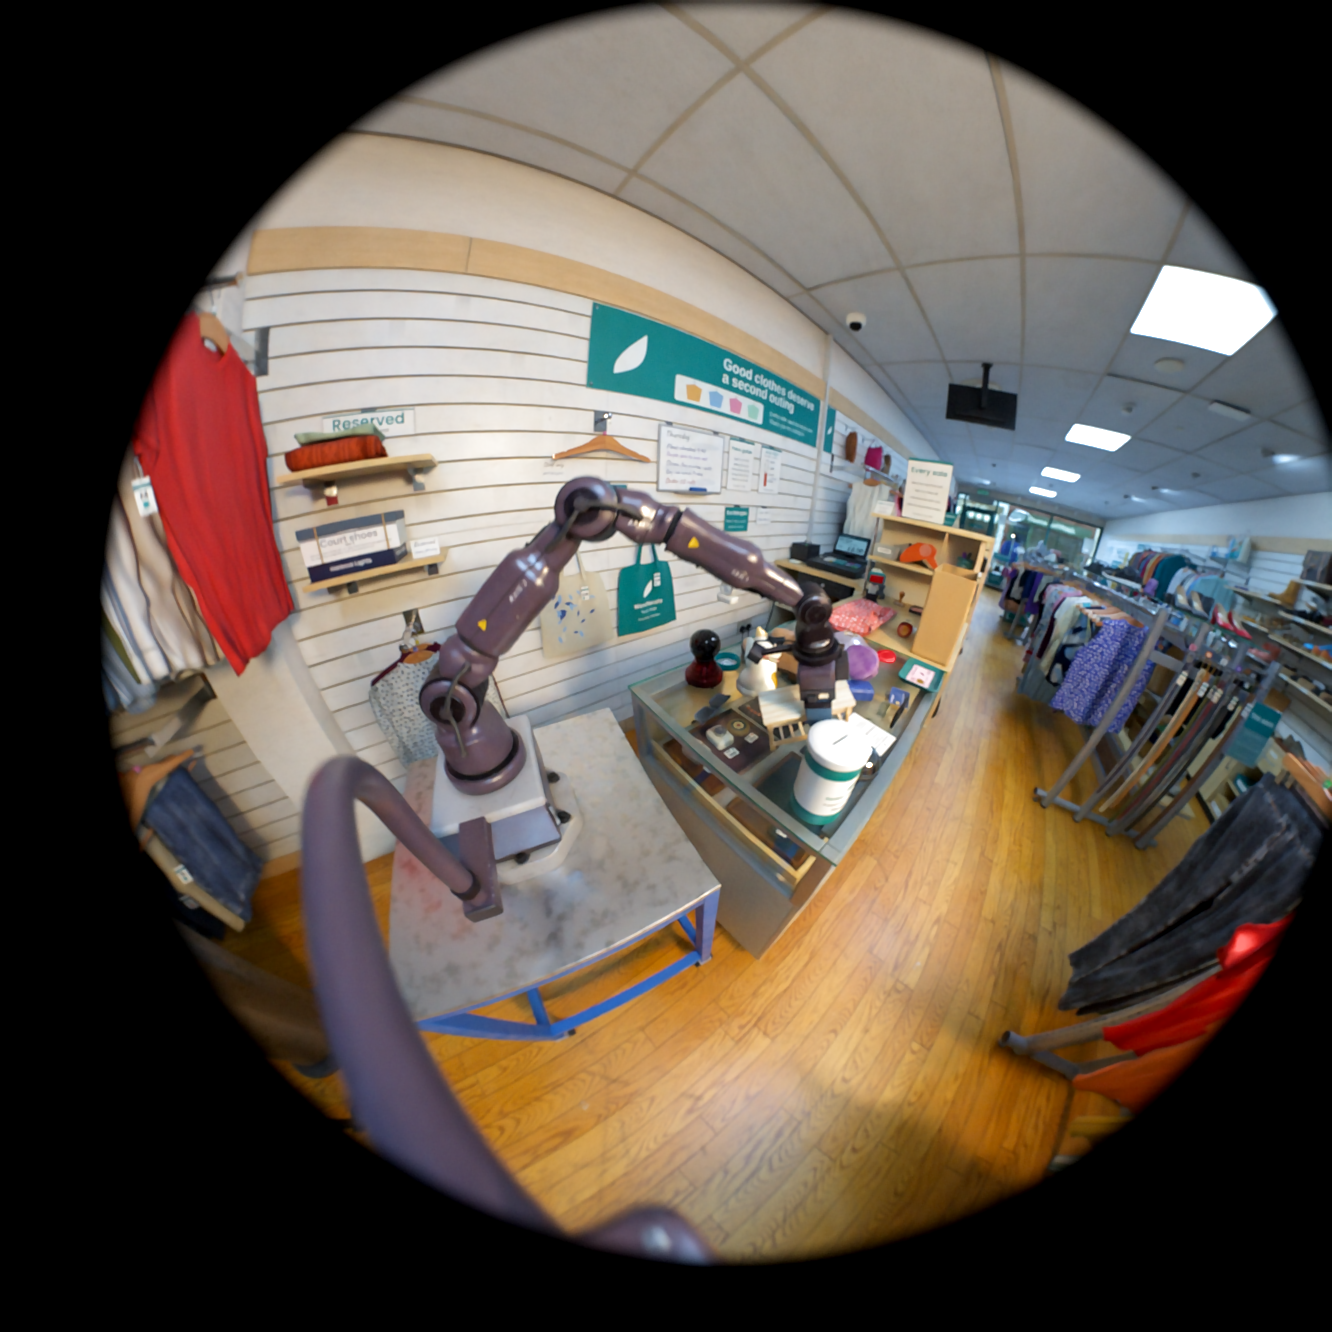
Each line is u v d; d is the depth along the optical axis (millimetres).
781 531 2185
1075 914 670
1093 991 283
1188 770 1053
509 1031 276
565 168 418
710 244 947
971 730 1928
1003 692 2406
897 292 1111
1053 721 1974
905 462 3599
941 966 672
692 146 405
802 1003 630
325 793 67
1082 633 1337
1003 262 628
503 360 730
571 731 700
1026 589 3196
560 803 473
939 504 1257
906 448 3457
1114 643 1023
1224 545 1152
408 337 484
